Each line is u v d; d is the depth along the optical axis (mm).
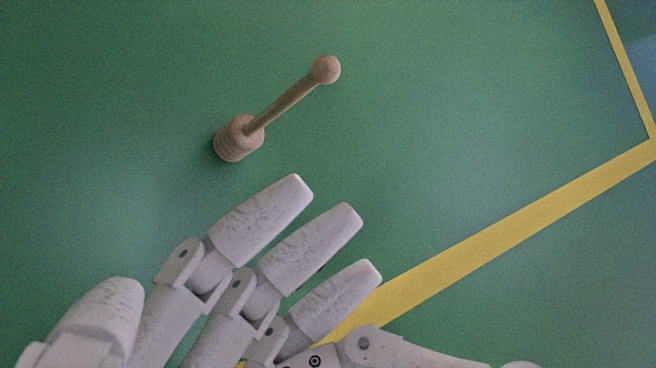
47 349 87
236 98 321
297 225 322
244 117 290
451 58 435
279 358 170
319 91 355
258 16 344
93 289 110
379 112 379
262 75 334
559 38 529
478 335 377
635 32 620
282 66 344
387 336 162
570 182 480
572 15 554
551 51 516
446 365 154
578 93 523
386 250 352
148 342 137
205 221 292
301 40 358
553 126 487
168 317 141
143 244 272
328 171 343
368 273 171
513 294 406
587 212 483
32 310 240
